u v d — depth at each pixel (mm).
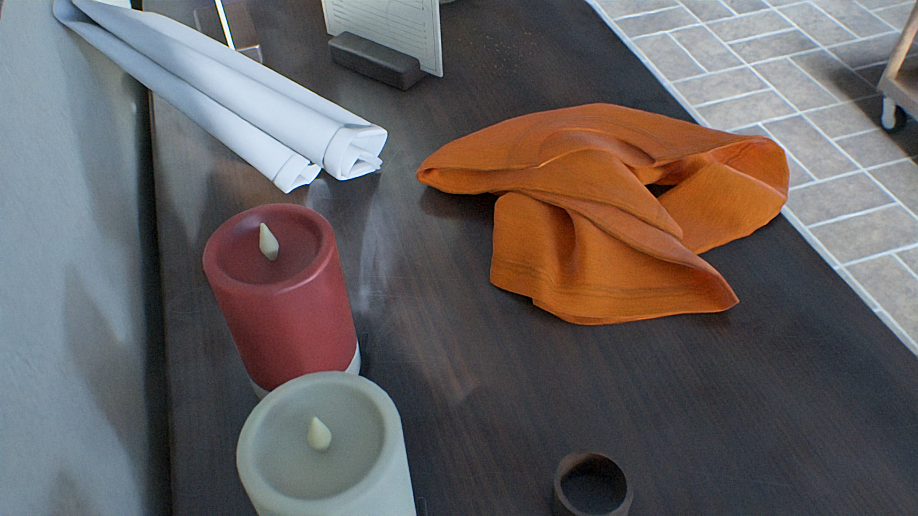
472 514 434
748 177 584
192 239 598
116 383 457
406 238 592
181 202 629
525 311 537
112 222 545
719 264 563
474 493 443
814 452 455
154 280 633
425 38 705
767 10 2539
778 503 434
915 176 1940
